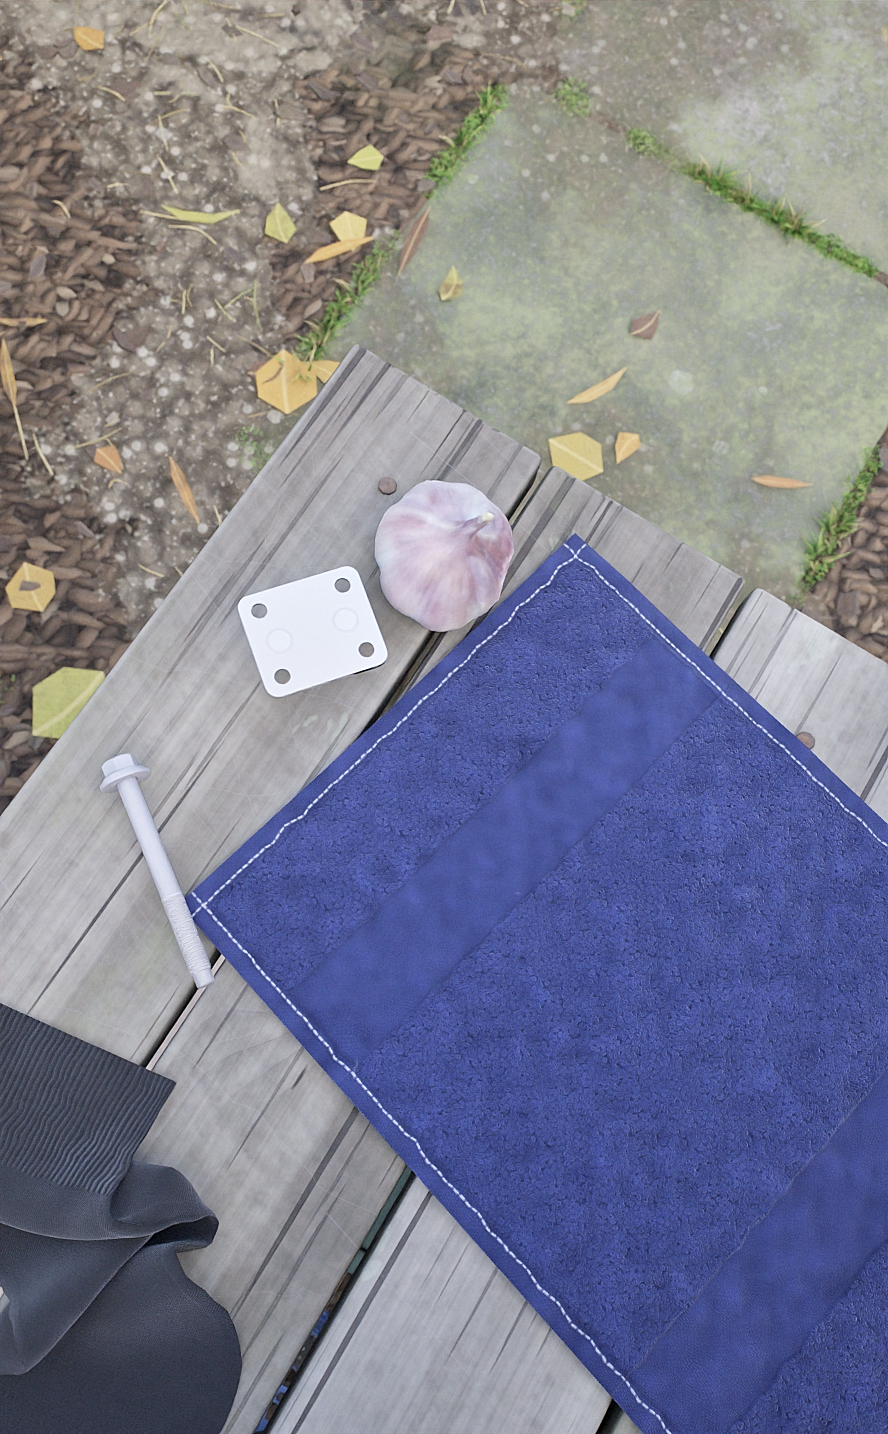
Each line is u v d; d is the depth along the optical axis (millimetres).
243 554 515
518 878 484
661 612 525
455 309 1479
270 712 497
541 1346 443
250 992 467
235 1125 454
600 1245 450
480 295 1487
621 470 1441
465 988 471
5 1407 421
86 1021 459
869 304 1534
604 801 495
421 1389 436
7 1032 453
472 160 1524
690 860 492
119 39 1540
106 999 462
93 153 1492
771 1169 463
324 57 1561
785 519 1443
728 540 1429
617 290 1507
